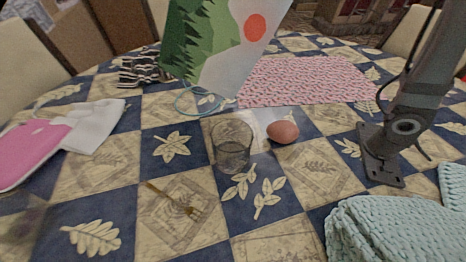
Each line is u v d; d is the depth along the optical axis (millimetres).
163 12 730
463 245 212
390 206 254
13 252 273
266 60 691
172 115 477
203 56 397
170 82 574
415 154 426
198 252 281
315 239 300
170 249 282
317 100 542
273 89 569
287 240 297
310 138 445
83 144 393
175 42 370
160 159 388
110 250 279
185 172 370
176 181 357
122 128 440
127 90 538
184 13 329
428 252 196
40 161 354
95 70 600
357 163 402
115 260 271
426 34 693
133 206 322
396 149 366
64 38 1046
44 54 517
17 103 493
